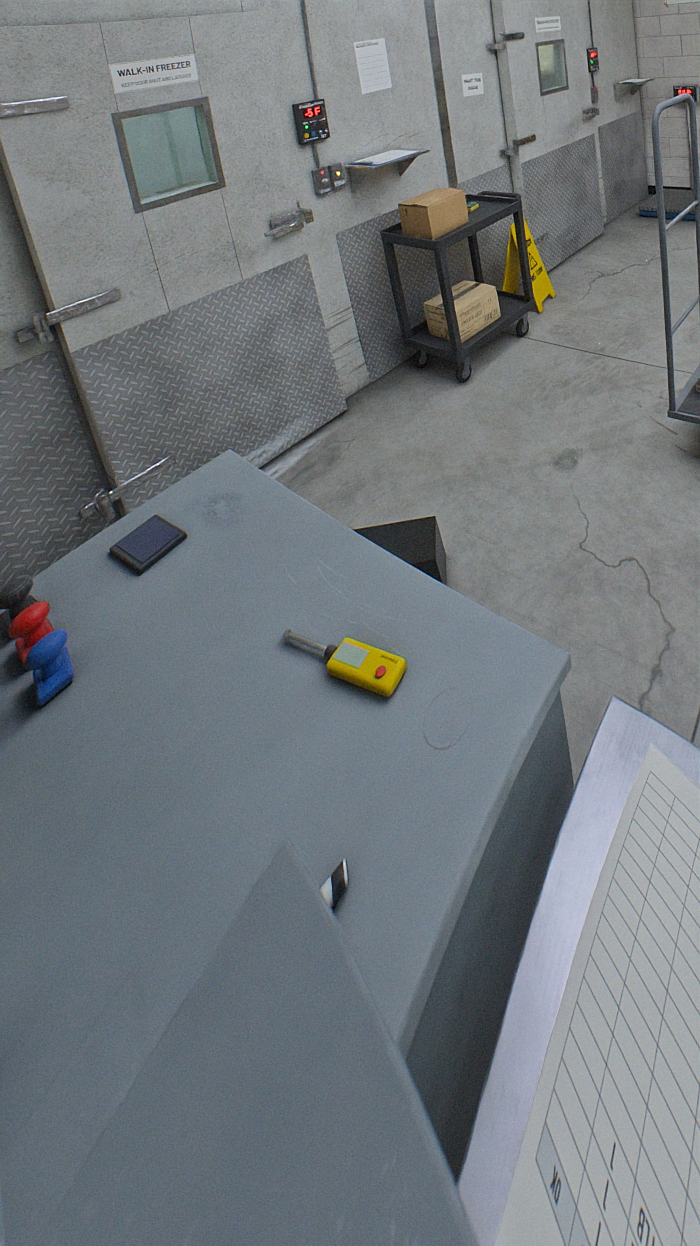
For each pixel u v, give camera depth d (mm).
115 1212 251
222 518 981
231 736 656
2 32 1649
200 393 2193
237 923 294
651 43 5851
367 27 3101
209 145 2277
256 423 2407
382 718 653
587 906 584
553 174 4504
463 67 3778
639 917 575
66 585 876
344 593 823
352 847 560
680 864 599
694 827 621
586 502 2166
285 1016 271
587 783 662
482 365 3255
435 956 508
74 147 1819
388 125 3253
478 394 2972
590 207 4992
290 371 2576
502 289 3892
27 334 1769
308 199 2805
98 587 864
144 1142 259
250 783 615
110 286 1917
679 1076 516
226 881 560
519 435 2618
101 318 1889
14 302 1754
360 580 846
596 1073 520
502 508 2162
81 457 1906
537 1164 499
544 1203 490
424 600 807
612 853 610
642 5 5807
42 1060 514
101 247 1893
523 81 4160
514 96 4075
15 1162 486
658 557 1867
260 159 2469
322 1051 263
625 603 1698
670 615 1640
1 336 1729
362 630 762
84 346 1841
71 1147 483
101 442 1881
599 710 1394
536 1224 486
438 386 3066
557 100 4536
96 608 832
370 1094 254
